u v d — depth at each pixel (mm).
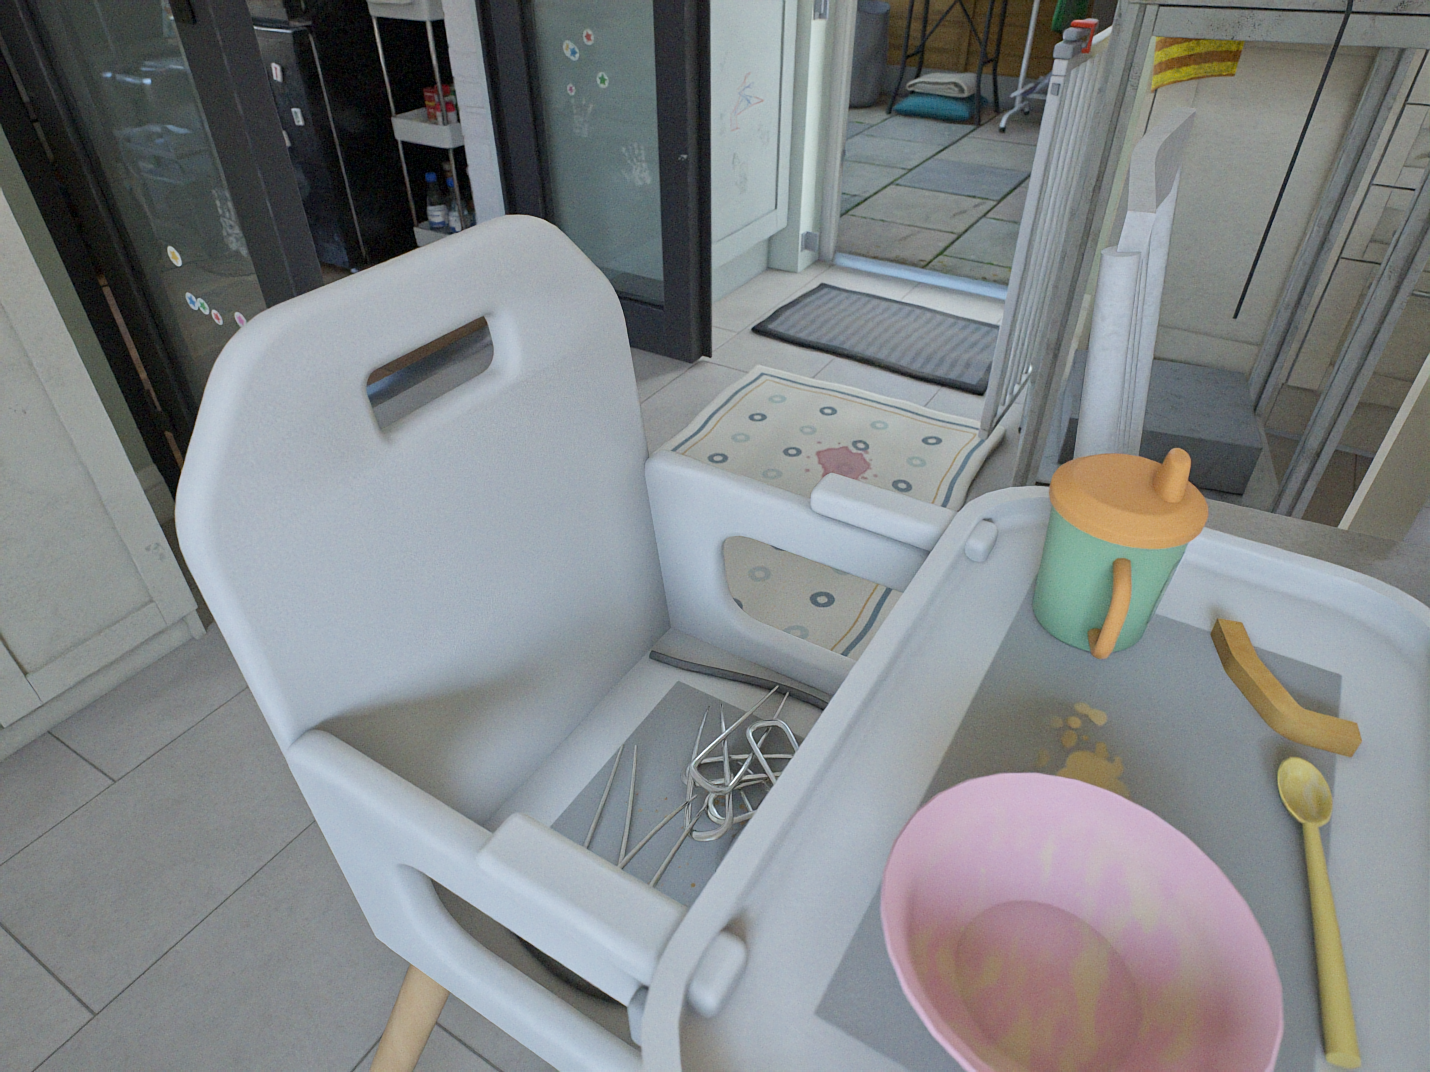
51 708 1369
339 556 453
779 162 2631
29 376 1180
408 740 522
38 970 1080
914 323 2558
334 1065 993
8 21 1314
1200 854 328
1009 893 356
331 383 428
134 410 1706
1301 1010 332
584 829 594
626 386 627
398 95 2725
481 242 489
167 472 1801
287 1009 1042
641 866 572
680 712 675
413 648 509
